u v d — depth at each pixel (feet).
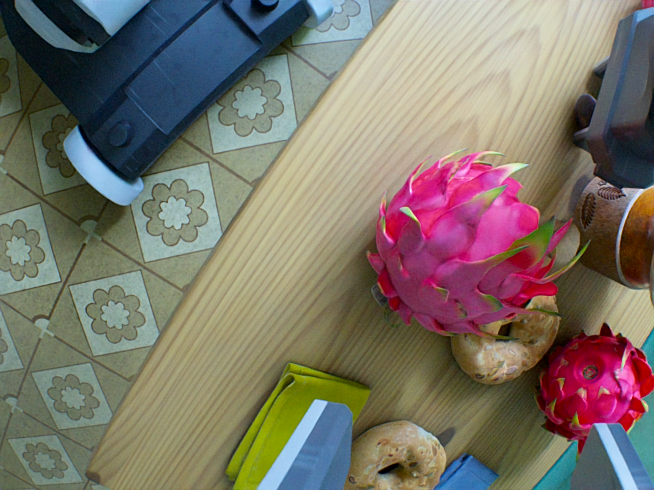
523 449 1.279
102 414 3.620
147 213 3.319
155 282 3.466
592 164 1.066
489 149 0.981
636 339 1.298
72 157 2.516
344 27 3.319
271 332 0.964
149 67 2.497
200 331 0.925
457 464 1.180
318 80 3.385
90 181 2.556
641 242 0.875
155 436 0.961
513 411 1.213
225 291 0.917
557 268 1.116
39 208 3.071
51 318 3.301
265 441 0.997
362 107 0.890
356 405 1.026
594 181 1.065
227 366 0.959
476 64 0.923
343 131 0.893
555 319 1.040
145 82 2.516
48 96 2.879
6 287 3.130
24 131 2.889
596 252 1.017
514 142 0.992
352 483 1.022
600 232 0.989
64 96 2.454
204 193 3.394
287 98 3.365
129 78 2.509
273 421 0.990
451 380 1.118
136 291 3.443
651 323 1.303
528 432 1.260
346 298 0.986
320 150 0.892
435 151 0.951
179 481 1.008
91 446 3.669
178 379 0.939
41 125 2.920
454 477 1.181
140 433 0.950
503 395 1.183
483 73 0.932
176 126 2.641
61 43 1.139
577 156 1.047
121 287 3.403
